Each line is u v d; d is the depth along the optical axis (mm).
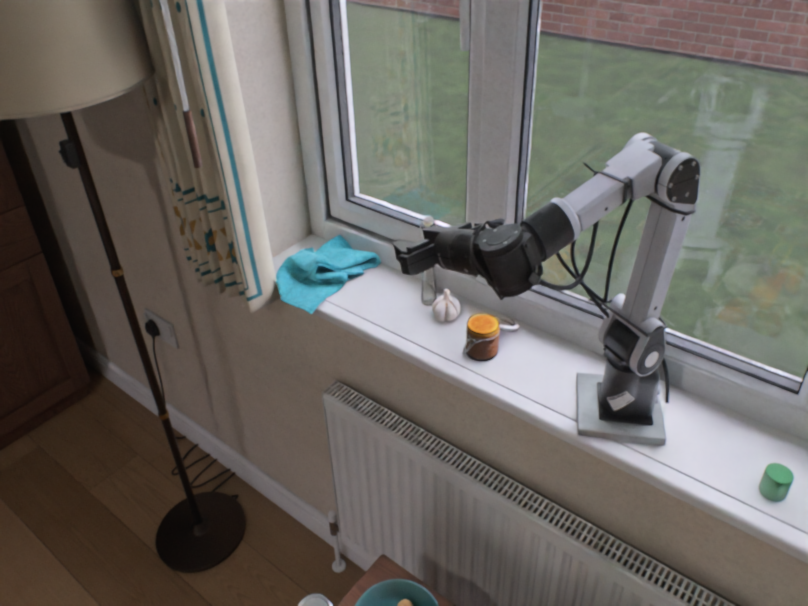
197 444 2320
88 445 2355
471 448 1377
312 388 1679
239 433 2094
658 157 868
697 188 902
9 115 1112
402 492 1501
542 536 1241
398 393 1453
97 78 1145
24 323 2221
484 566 1416
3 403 2252
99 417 2464
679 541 1129
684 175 875
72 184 2047
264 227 1419
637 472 1072
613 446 1104
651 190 888
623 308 1061
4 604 1885
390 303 1445
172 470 2242
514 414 1195
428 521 1485
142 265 1990
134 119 1639
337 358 1544
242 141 1309
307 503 2002
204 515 2066
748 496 1016
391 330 1370
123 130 1698
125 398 2540
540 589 1322
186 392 2219
